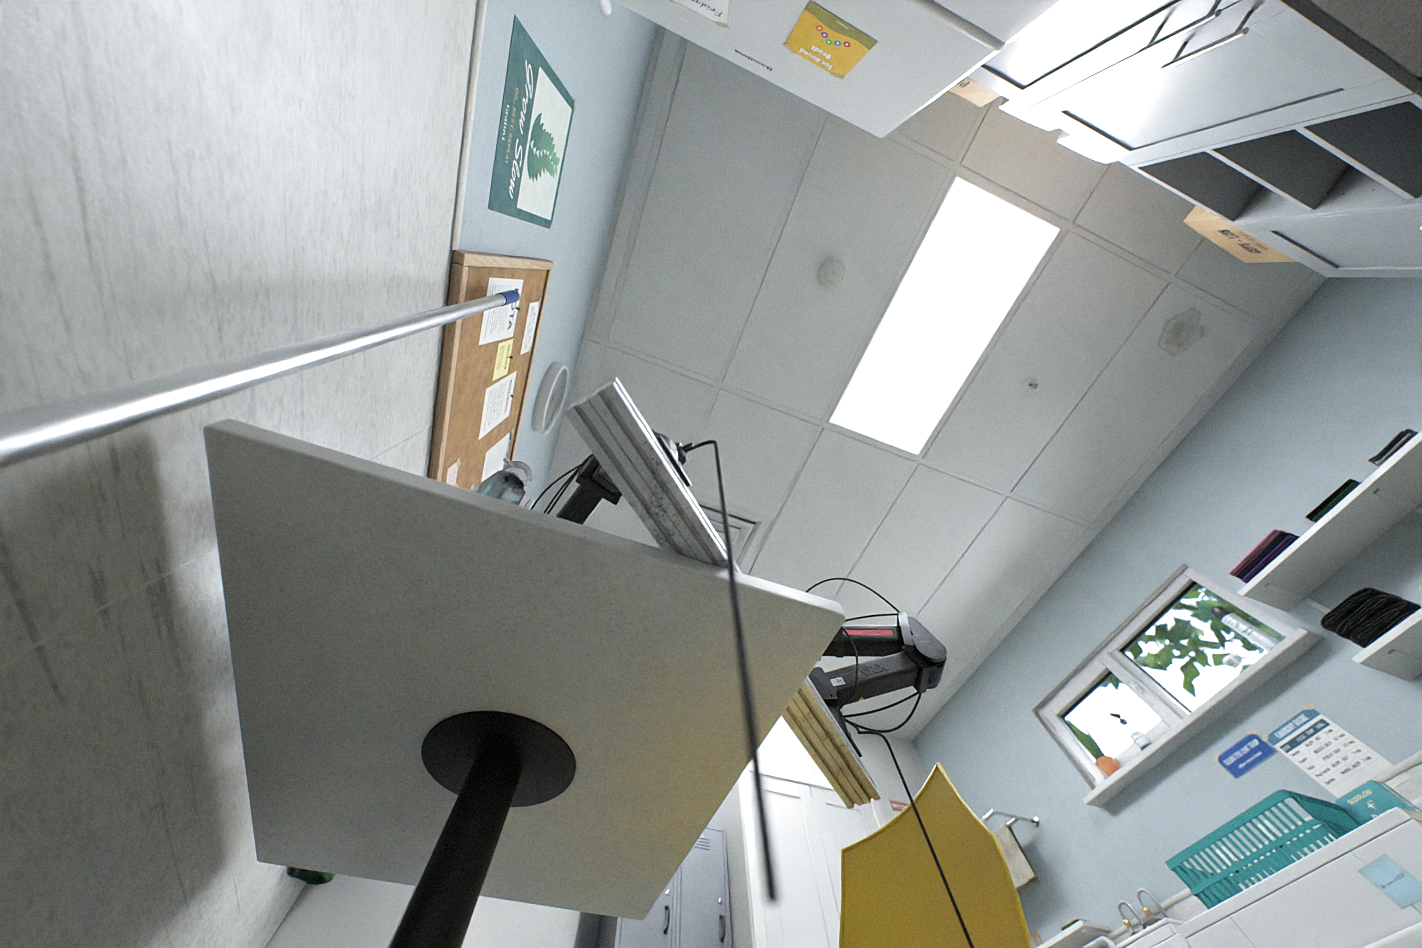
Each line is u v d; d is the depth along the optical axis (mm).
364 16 480
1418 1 829
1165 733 2062
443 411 927
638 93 1707
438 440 955
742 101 1775
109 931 543
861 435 2410
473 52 671
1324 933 1125
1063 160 1876
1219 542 2168
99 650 424
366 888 1093
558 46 940
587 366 2227
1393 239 1322
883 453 2458
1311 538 1722
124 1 302
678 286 2070
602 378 2255
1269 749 1815
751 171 1878
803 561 2775
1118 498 2606
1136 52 1058
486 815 557
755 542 2714
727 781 676
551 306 1497
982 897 645
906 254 2027
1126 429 2415
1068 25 1067
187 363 418
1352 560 1767
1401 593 1636
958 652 3142
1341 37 851
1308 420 2008
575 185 1336
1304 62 918
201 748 593
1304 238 1485
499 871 784
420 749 632
